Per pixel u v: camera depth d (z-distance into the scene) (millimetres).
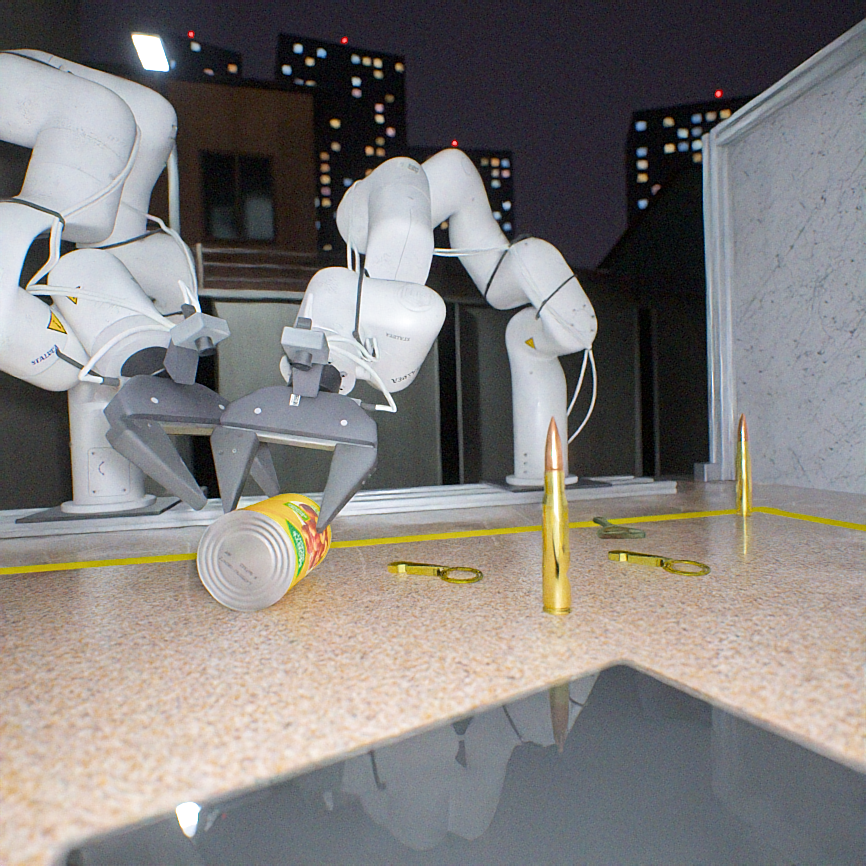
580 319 874
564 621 368
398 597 431
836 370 923
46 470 1952
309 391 506
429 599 424
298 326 484
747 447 723
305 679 294
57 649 344
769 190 1040
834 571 459
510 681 285
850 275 892
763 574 459
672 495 944
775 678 277
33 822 188
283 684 289
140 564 564
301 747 231
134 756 227
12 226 471
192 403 498
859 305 879
